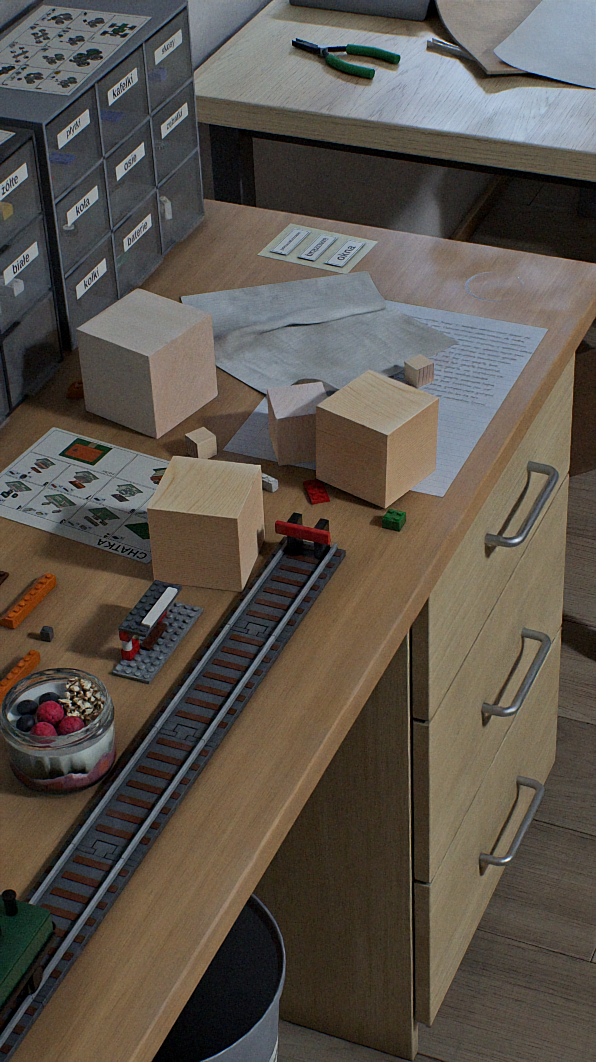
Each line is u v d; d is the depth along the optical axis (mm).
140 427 1808
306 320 1942
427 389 1850
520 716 2191
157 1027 1271
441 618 1807
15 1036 1255
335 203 2992
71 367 1908
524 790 2290
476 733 2020
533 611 2143
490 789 2130
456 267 2033
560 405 2061
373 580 1623
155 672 1536
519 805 2281
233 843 1390
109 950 1316
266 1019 1841
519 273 2018
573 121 2249
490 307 1966
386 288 2004
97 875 1363
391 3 2494
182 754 1457
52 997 1286
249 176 2450
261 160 2701
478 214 3633
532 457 1997
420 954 2041
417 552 1650
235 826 1403
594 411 2737
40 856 1388
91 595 1622
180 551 1606
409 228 3334
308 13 2533
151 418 1791
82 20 1973
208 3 2450
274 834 1406
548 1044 2157
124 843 1386
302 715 1494
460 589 1847
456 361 1887
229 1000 2059
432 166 3377
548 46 2407
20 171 1768
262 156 2701
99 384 1813
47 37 1942
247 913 1967
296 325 1951
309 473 1749
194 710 1495
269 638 1559
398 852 1963
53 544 1680
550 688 2306
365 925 2047
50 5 2009
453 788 1979
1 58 1906
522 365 1877
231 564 1602
